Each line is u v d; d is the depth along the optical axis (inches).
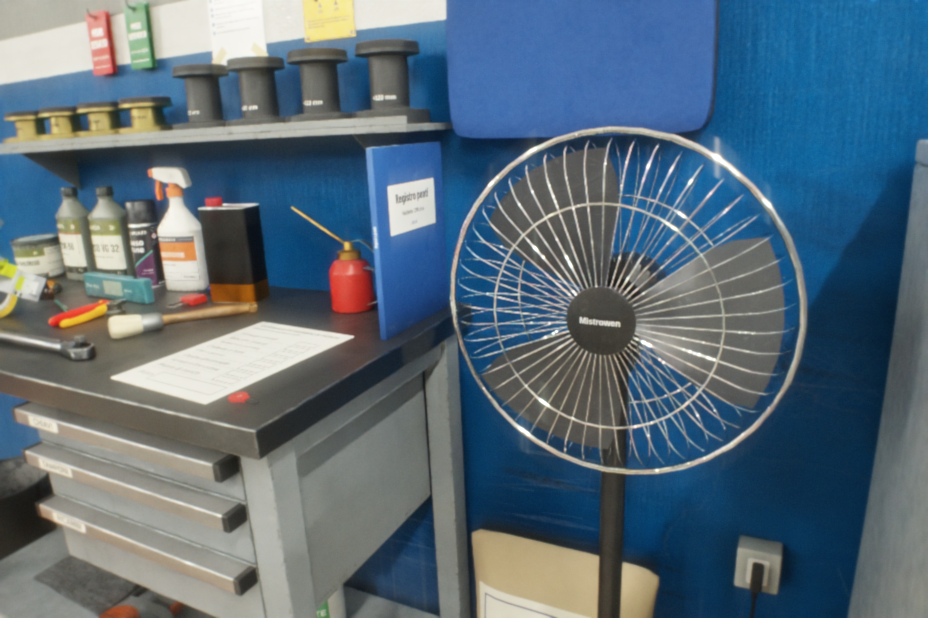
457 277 50.14
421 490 50.81
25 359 40.65
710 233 41.22
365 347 40.33
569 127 40.26
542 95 40.52
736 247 27.73
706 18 35.43
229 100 55.50
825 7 35.29
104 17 58.27
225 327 45.74
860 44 35.02
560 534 52.09
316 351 39.83
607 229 28.80
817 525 42.87
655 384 45.40
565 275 31.42
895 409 33.92
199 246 56.05
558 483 50.94
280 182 55.32
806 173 37.92
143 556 37.94
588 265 30.10
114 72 60.07
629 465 47.87
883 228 36.85
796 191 38.40
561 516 51.61
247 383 35.18
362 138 45.01
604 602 35.65
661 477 46.99
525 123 41.44
